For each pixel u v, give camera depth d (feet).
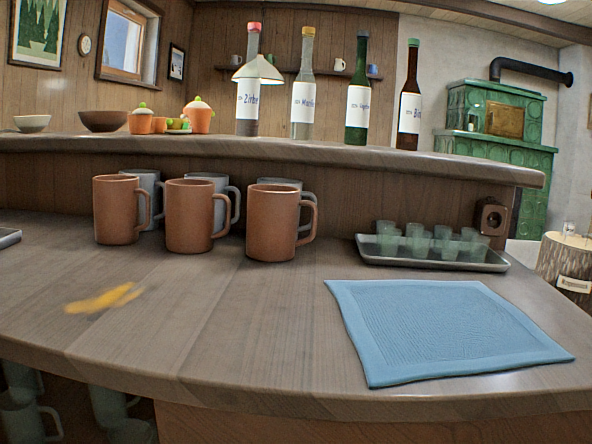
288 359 1.385
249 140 2.655
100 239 2.433
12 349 1.253
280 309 1.783
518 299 2.002
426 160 2.584
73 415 2.634
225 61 13.708
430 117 13.704
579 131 11.850
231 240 2.786
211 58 13.707
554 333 1.587
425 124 13.773
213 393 1.216
